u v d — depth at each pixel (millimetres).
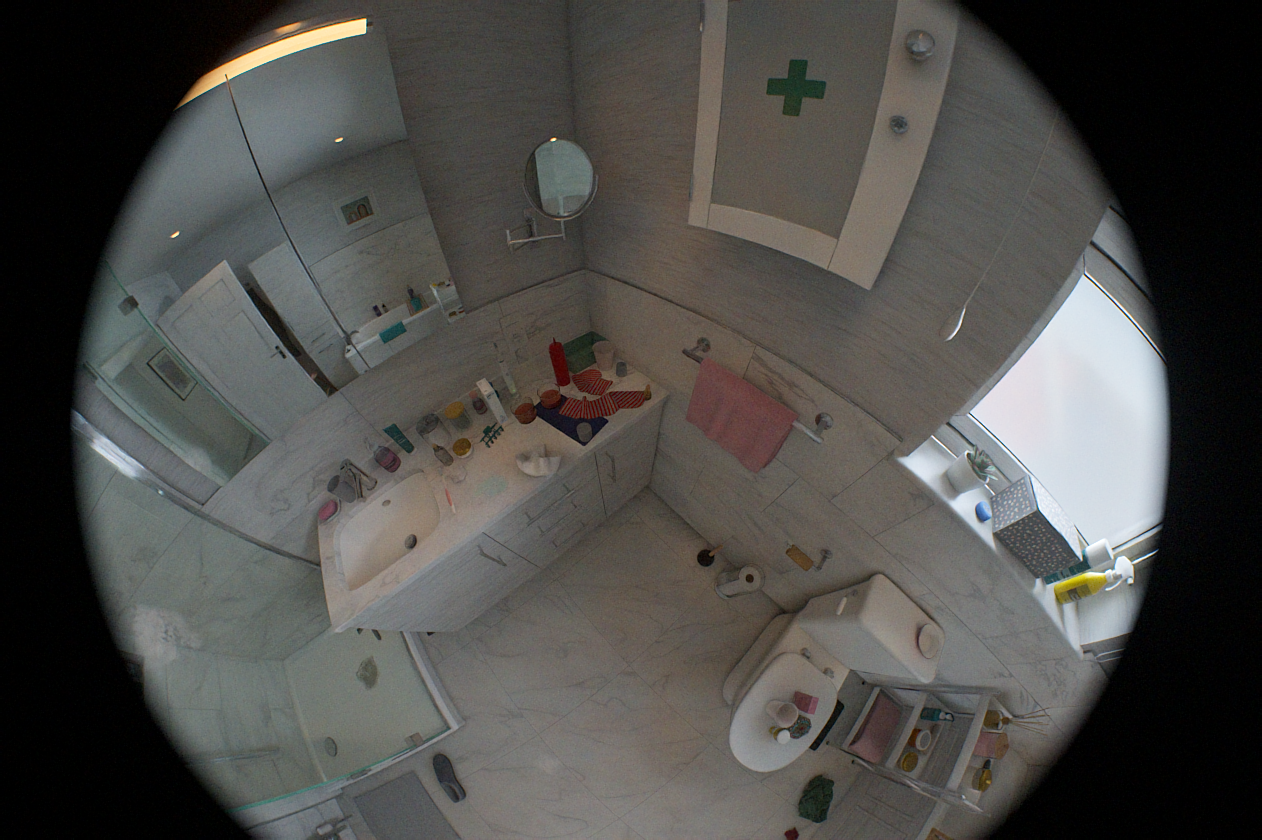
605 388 980
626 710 904
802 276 429
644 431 1079
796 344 526
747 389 601
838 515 639
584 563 1383
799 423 538
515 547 923
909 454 408
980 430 333
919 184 173
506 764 687
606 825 503
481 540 742
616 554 1414
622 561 1389
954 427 392
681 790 619
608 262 839
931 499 367
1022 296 124
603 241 792
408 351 676
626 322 949
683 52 240
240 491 384
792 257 421
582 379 1013
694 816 516
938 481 369
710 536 1385
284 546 567
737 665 993
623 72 336
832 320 430
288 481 525
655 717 876
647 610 1221
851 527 614
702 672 1005
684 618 1186
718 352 711
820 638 707
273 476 475
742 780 616
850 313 393
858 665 578
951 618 372
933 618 429
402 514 828
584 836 456
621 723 862
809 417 585
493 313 813
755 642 1059
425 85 250
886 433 432
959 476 335
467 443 786
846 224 231
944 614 393
